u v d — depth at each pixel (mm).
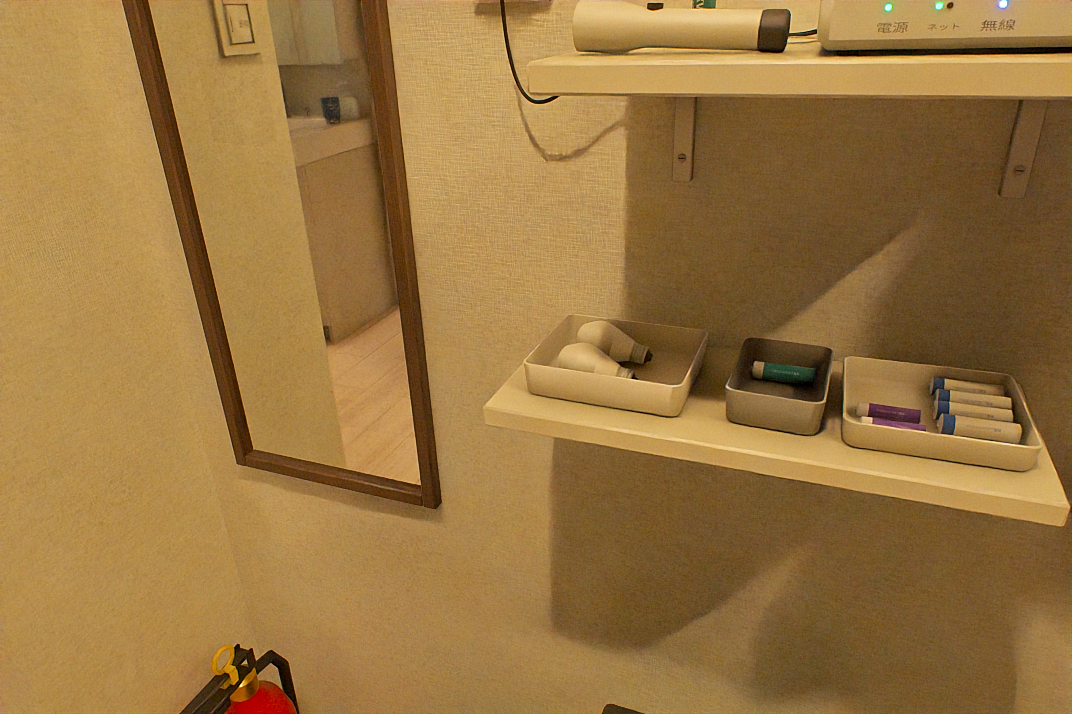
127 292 875
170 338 942
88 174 810
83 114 796
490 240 721
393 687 1090
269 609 1125
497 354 774
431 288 770
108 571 900
